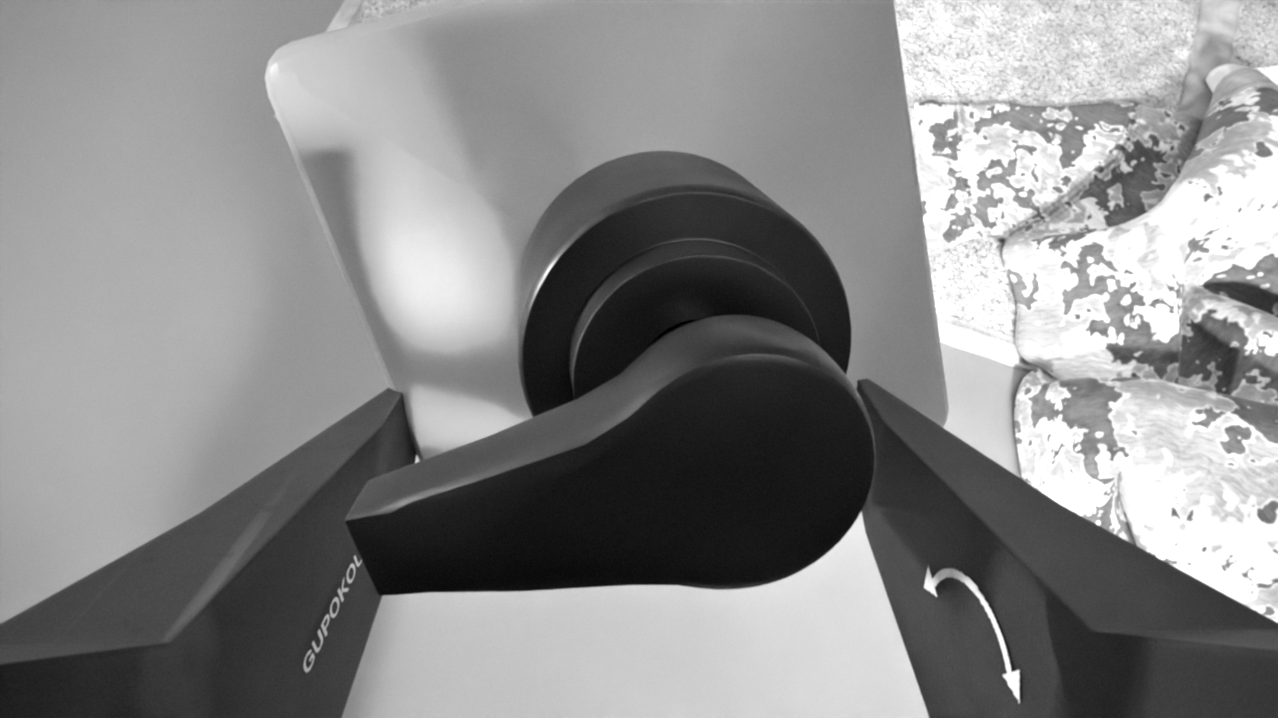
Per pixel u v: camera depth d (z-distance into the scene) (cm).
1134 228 35.1
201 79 43.3
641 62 10.5
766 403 6.4
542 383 8.7
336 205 10.9
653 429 6.3
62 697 6.0
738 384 6.3
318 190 10.9
